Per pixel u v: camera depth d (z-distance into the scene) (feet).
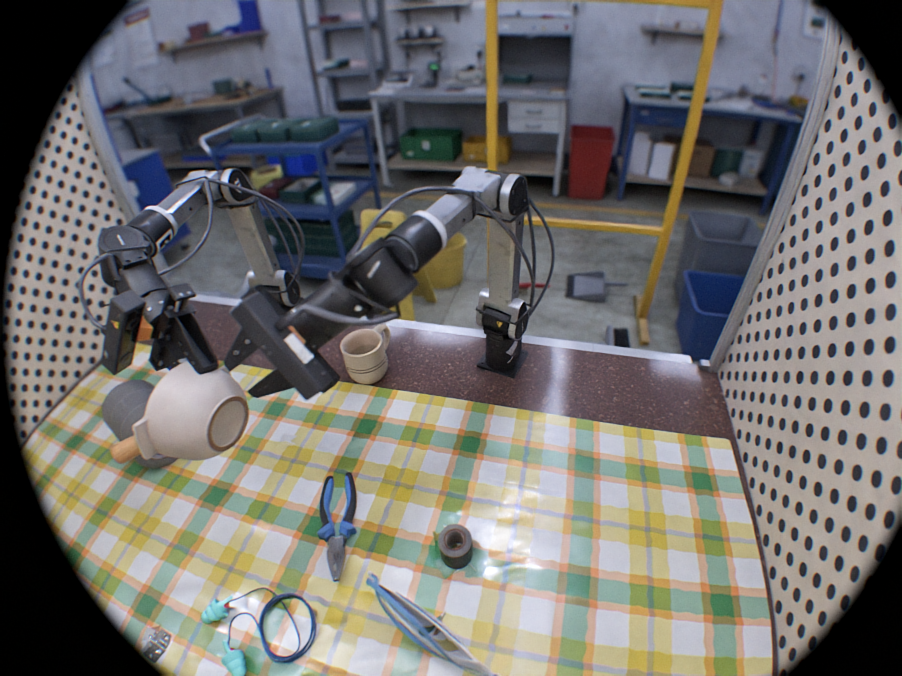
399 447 2.429
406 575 1.861
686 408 2.593
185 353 1.559
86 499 2.097
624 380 2.804
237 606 1.726
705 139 10.946
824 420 1.573
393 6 10.547
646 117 9.602
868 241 1.397
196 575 1.825
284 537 1.994
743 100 9.474
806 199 1.875
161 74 13.852
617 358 2.974
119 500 2.117
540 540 1.981
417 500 2.165
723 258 6.334
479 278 8.169
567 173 12.825
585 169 10.592
